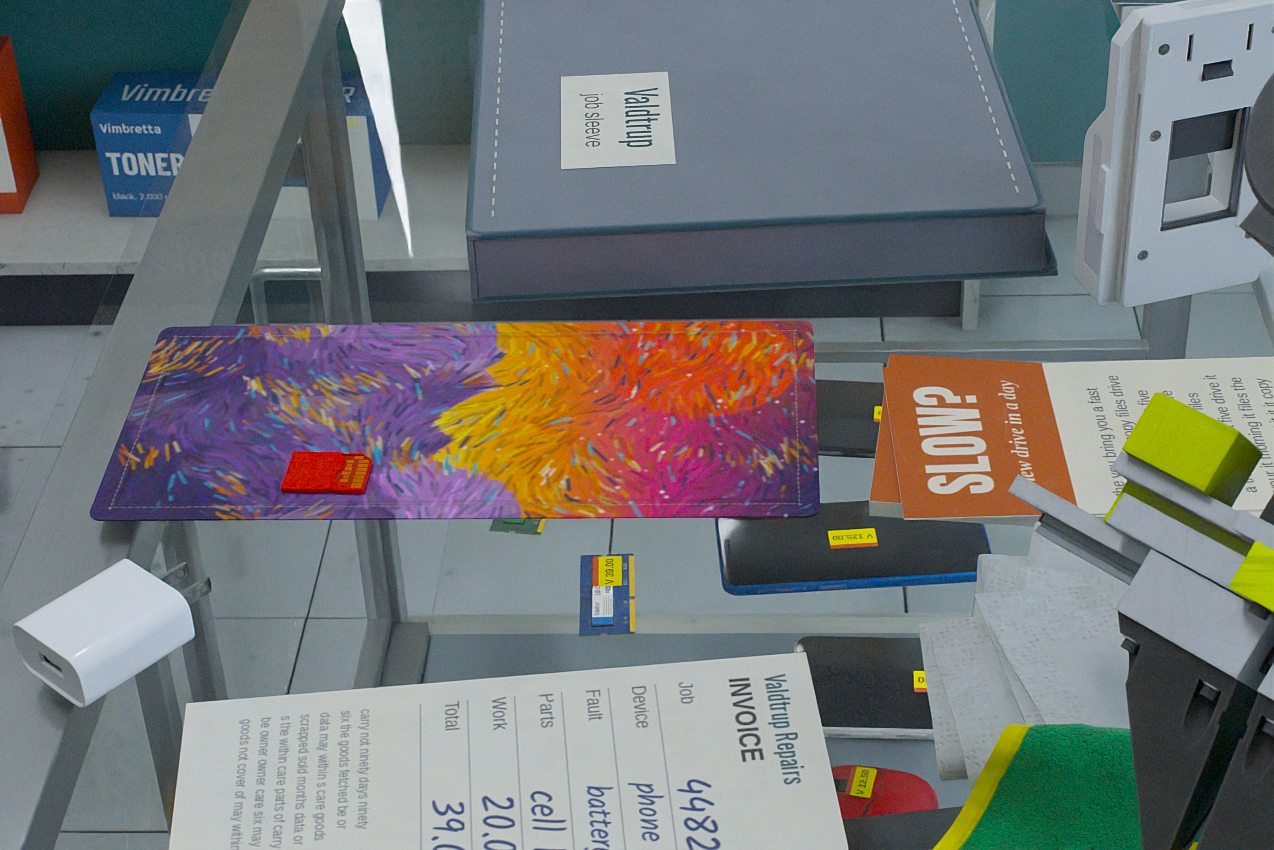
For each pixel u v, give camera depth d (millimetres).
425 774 738
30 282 2738
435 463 879
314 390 923
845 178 983
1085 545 684
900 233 961
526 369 930
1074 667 743
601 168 998
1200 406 879
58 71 2853
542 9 1134
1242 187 936
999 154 995
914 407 886
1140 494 670
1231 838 630
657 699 764
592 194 979
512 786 732
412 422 902
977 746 716
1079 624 762
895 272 972
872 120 1025
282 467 880
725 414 899
